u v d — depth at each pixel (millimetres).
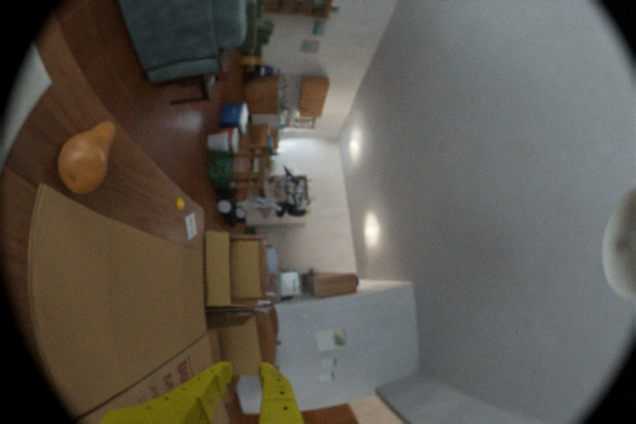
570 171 729
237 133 2724
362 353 2357
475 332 1564
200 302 437
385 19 2888
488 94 1436
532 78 887
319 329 2385
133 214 226
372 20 2931
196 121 1752
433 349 2184
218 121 2500
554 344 600
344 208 6087
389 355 2407
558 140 803
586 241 571
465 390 1368
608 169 365
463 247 1959
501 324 1261
